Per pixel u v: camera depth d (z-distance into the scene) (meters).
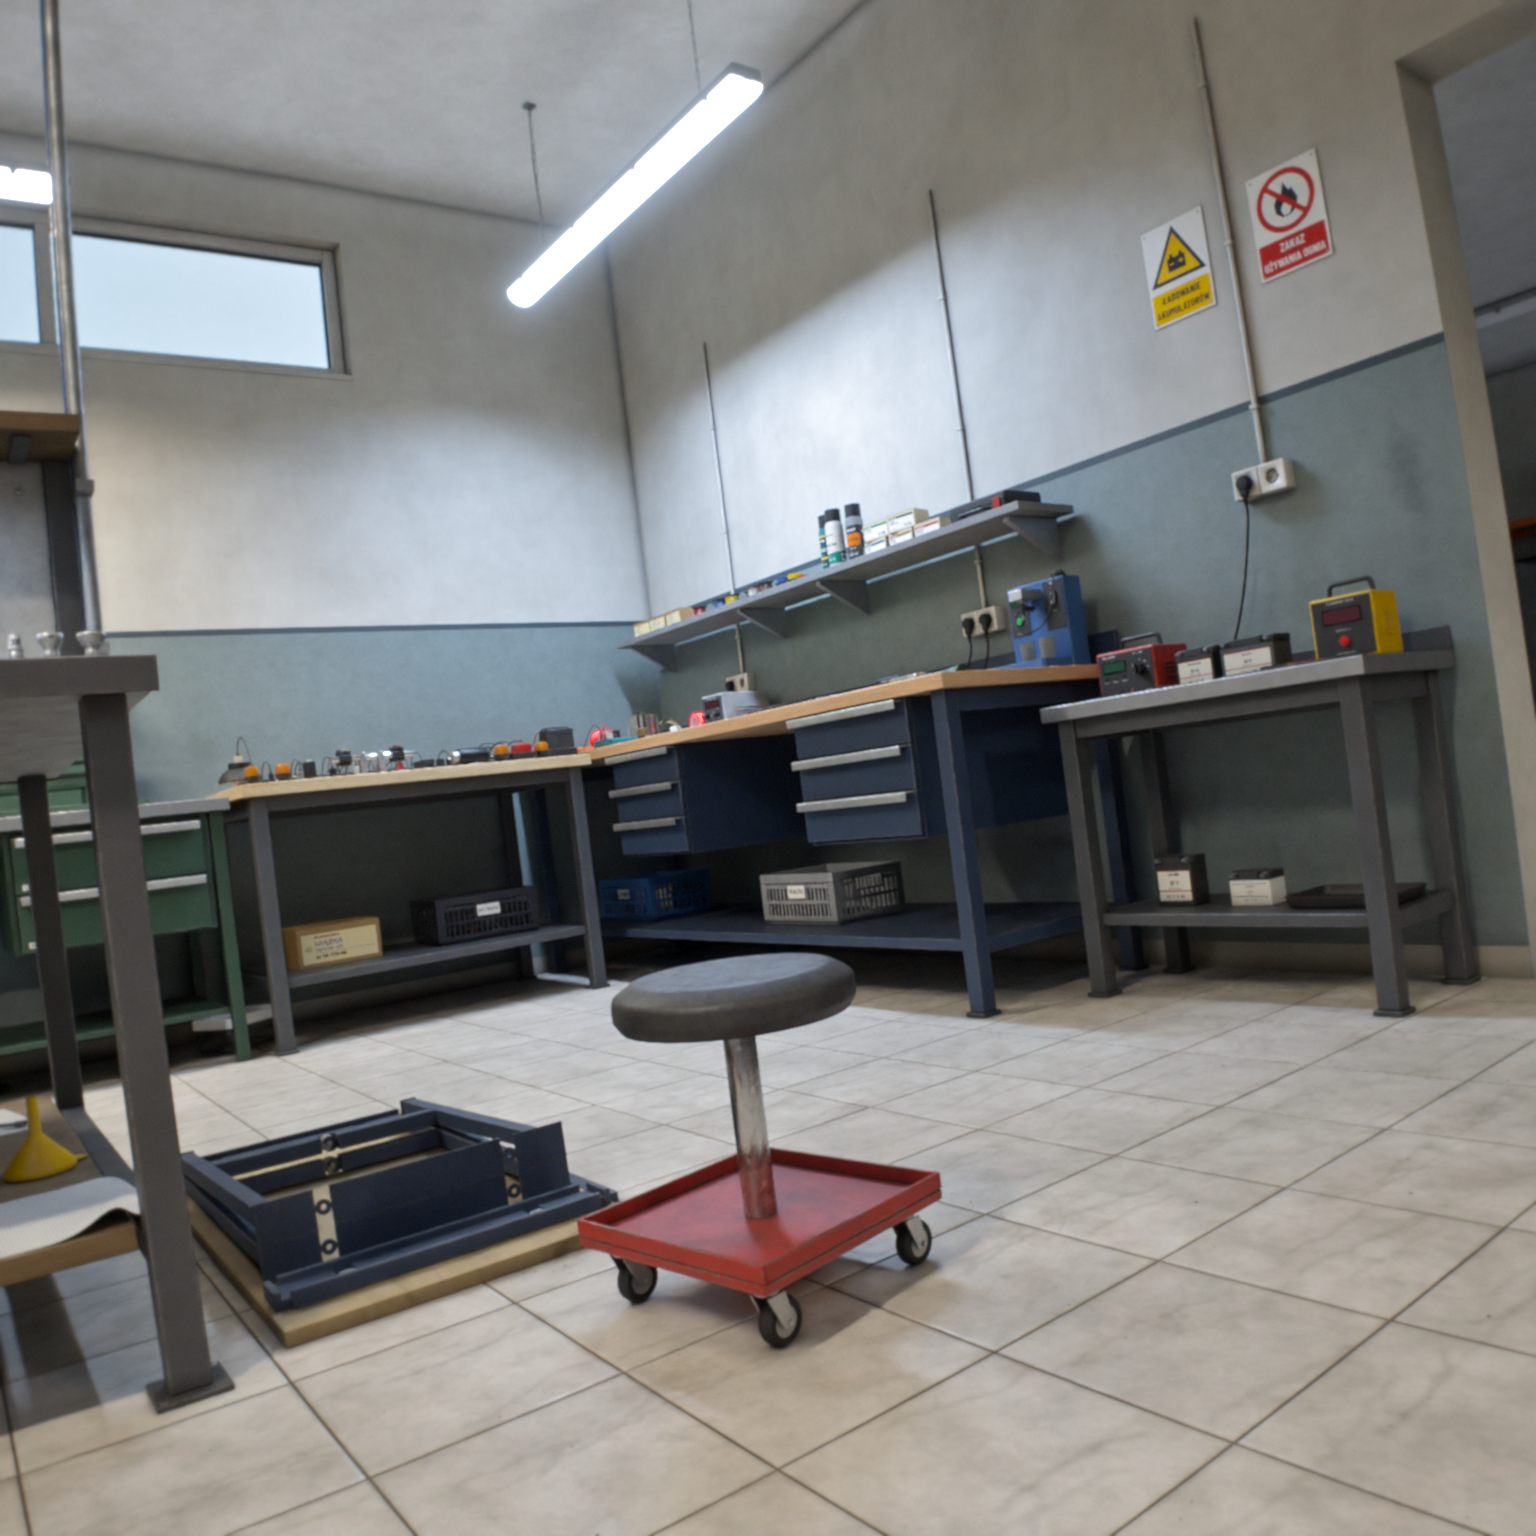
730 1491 1.089
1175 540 3.363
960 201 3.883
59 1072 2.318
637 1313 1.519
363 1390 1.378
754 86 3.466
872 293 4.255
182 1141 2.758
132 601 4.318
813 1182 1.652
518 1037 3.655
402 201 5.081
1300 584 3.076
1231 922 2.856
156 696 4.340
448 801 4.976
